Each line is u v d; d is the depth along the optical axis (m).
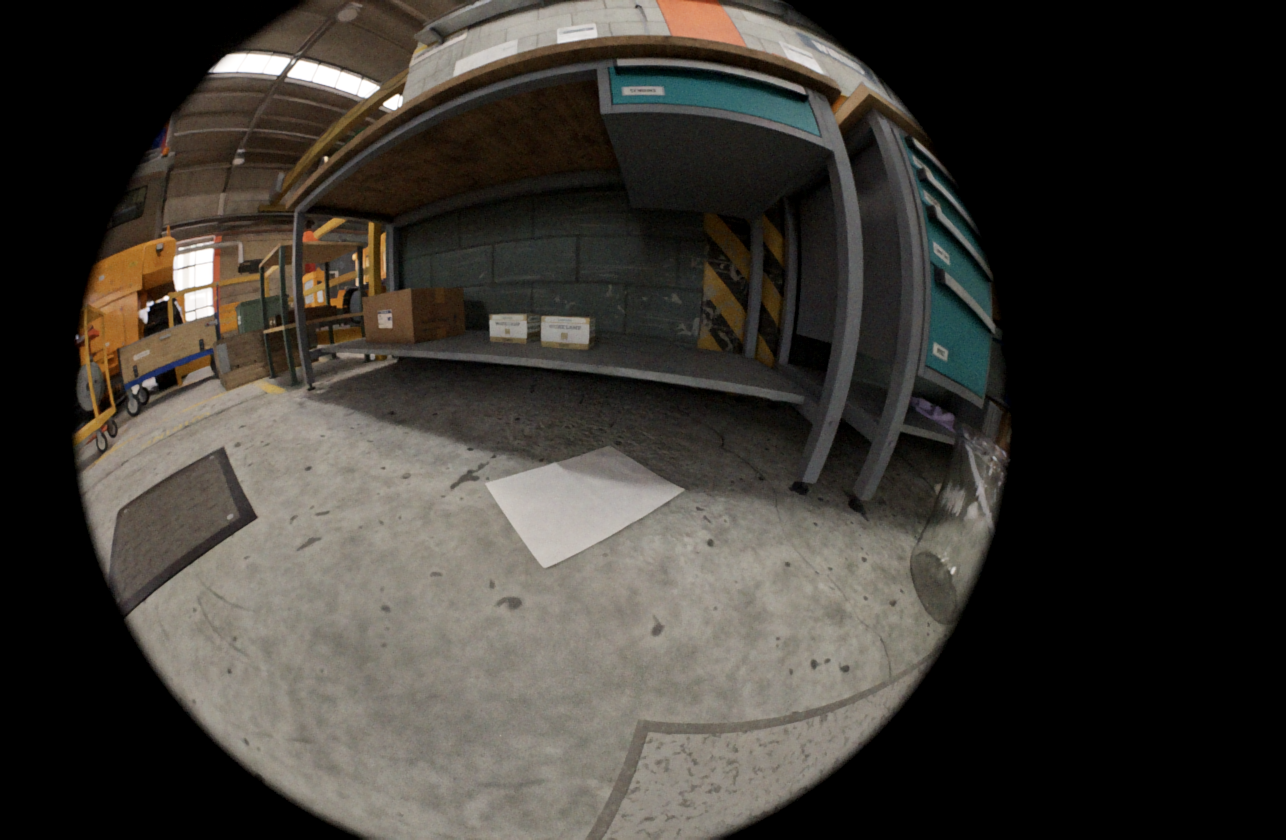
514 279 1.162
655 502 0.426
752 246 0.708
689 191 0.581
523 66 0.285
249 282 8.316
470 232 1.157
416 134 0.505
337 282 1.550
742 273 0.803
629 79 0.255
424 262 1.307
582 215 0.959
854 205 0.183
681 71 0.209
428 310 0.937
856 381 0.635
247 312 1.422
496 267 1.173
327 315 1.261
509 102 0.419
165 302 1.050
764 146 0.260
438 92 0.341
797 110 0.147
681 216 0.819
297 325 0.894
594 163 0.759
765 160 0.303
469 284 1.253
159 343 0.712
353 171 0.574
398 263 1.375
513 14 0.488
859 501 0.300
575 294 1.087
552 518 0.401
